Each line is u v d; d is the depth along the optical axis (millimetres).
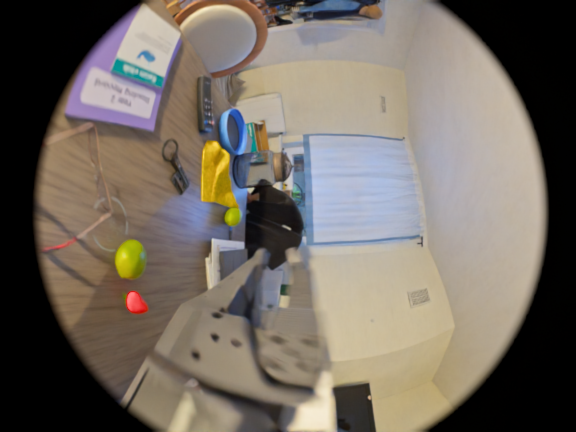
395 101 1656
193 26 222
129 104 150
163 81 214
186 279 344
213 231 489
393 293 1302
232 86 1570
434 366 645
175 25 143
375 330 1059
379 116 1839
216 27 269
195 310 60
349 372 863
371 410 368
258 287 109
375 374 806
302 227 1071
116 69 80
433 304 1038
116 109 124
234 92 1809
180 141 334
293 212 1045
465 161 834
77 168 78
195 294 365
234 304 77
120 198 180
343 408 456
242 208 706
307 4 571
